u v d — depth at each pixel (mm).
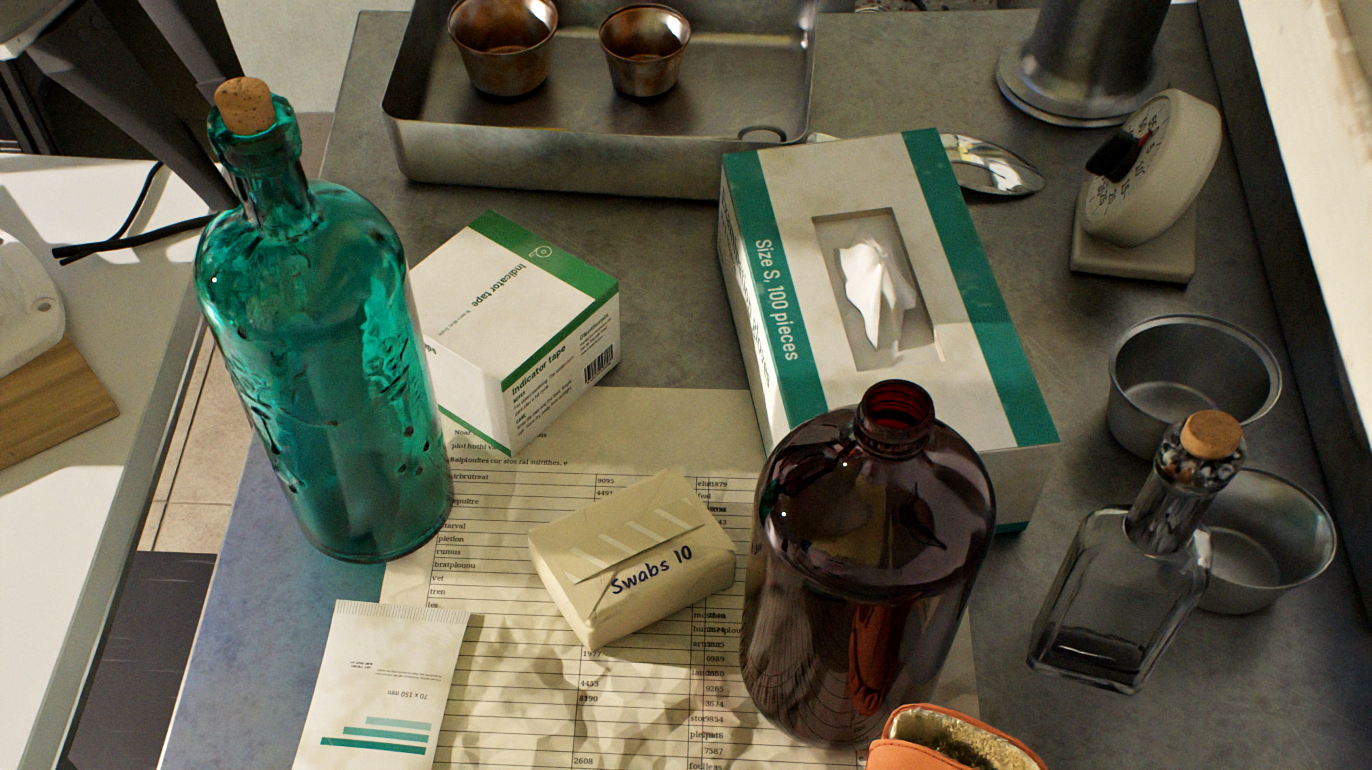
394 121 803
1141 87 847
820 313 674
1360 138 218
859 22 917
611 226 818
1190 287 767
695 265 796
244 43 1857
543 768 614
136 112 487
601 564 638
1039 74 851
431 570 679
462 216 828
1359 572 650
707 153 790
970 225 705
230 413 1898
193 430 1882
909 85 878
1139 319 756
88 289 965
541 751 619
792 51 901
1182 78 867
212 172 513
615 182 818
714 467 709
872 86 880
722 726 622
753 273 692
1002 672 634
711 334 764
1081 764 606
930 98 870
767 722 623
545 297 700
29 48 470
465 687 640
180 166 512
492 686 639
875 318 663
